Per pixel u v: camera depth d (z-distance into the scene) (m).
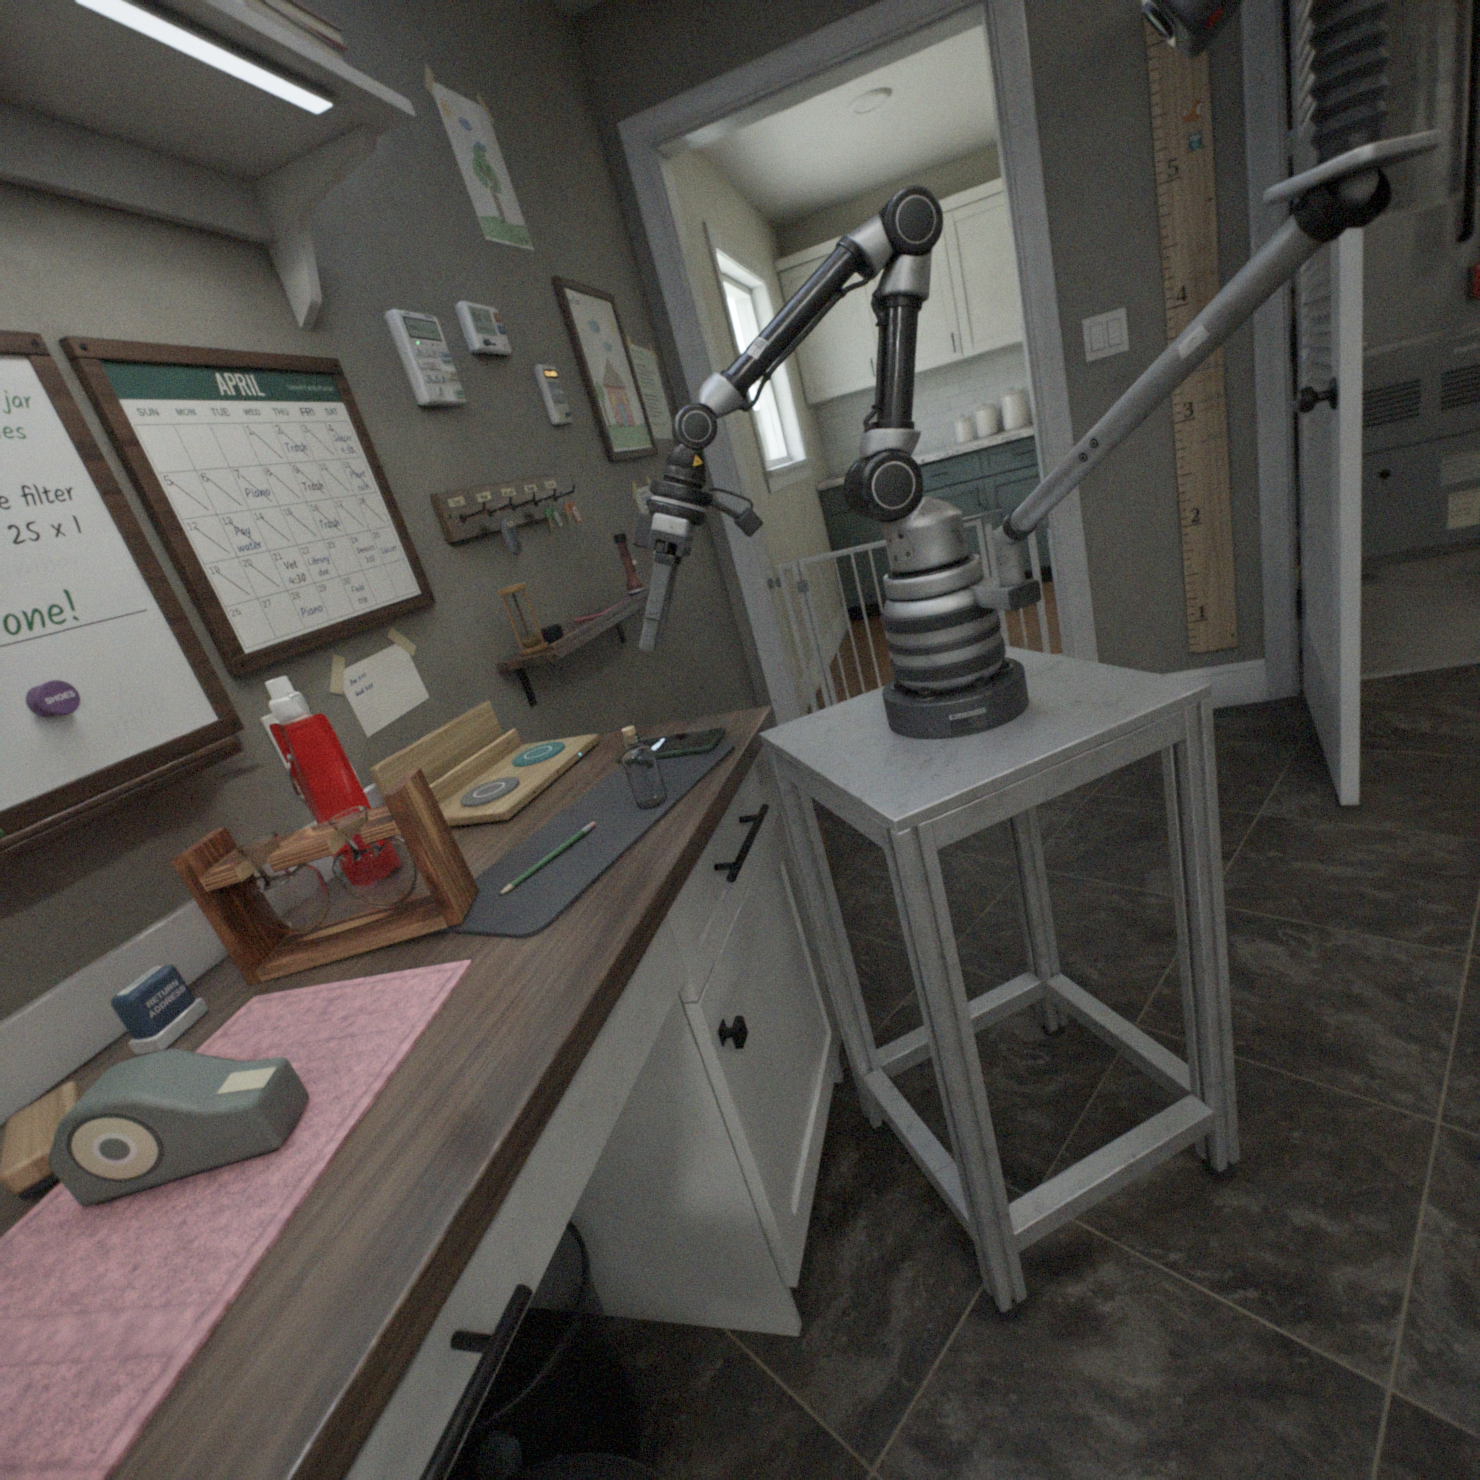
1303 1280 0.949
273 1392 0.368
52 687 0.714
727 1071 0.896
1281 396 2.122
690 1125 0.929
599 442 1.954
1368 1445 0.797
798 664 3.581
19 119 0.776
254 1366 0.383
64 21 0.689
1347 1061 1.207
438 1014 0.634
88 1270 0.467
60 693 0.720
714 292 3.189
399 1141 0.506
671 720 2.114
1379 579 3.182
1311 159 1.664
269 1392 0.369
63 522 0.765
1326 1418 0.825
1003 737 0.859
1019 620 4.035
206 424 0.926
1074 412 2.270
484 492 1.426
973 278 4.317
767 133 3.337
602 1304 1.129
